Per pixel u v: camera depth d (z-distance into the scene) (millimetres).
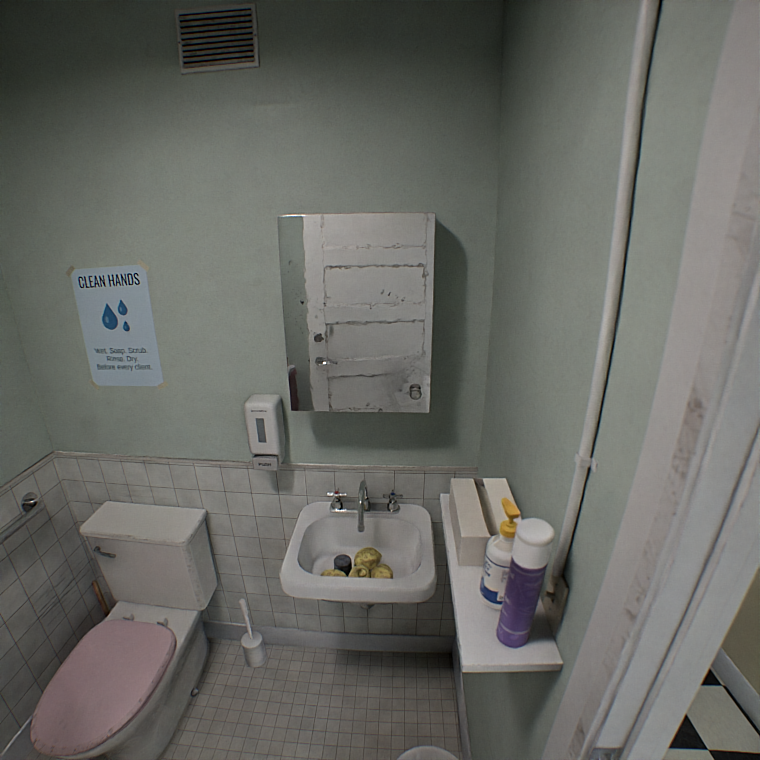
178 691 1514
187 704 1577
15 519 1384
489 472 1297
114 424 1518
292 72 1084
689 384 352
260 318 1345
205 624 1868
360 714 1568
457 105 1095
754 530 358
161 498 1625
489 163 1146
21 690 1380
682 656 424
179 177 1199
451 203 1193
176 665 1400
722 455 343
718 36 323
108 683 1225
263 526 1639
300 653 1839
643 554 415
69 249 1290
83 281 1325
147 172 1196
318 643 1859
